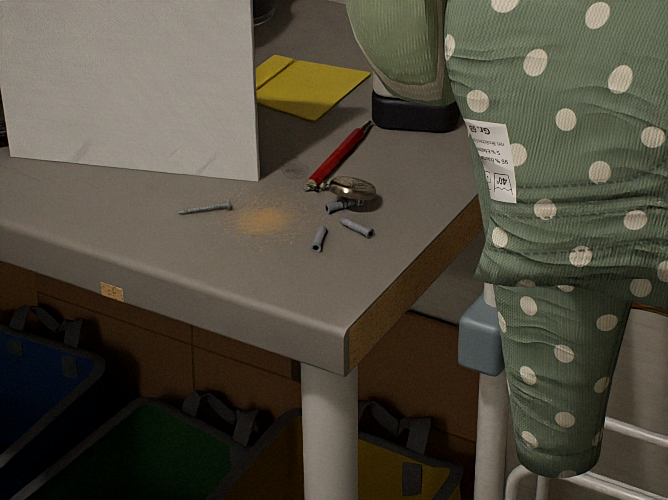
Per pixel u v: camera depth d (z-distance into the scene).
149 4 1.096
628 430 1.064
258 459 1.568
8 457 1.603
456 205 1.124
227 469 1.721
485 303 1.024
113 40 1.118
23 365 1.825
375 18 0.865
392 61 0.879
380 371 1.616
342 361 1.003
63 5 1.112
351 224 1.094
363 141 1.209
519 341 0.629
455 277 1.533
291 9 1.429
